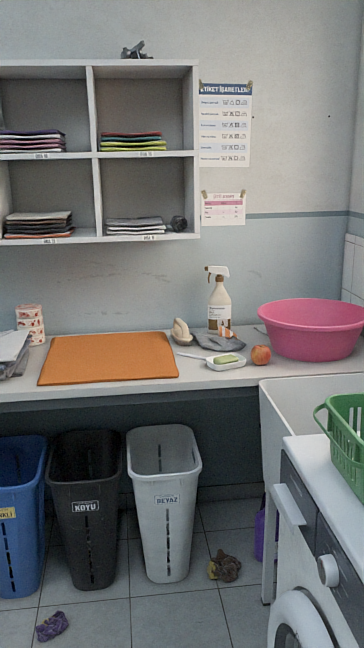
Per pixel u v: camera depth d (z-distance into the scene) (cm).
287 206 220.2
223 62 201.6
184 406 241.4
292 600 100.9
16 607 197.9
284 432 146.2
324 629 91.2
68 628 188.6
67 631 187.4
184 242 219.7
